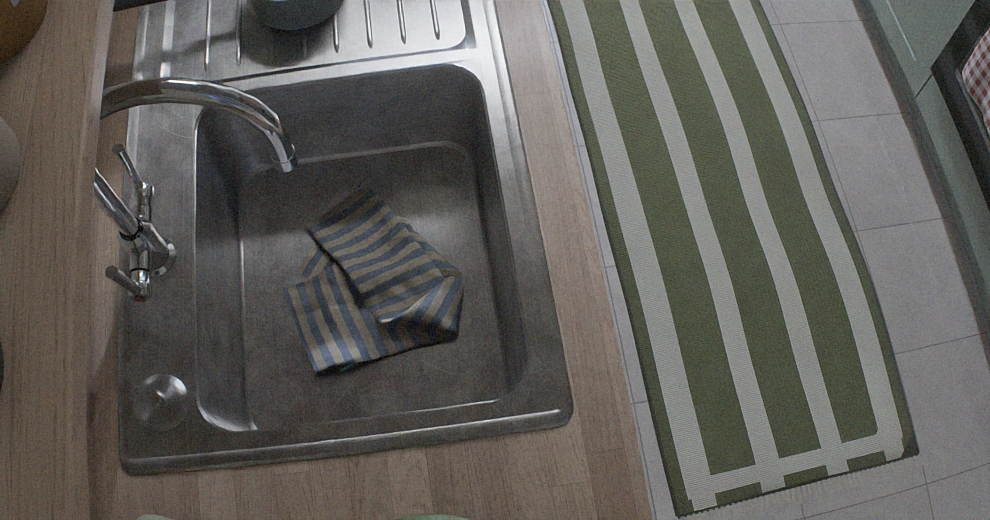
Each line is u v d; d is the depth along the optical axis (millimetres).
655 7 2279
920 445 1771
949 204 2018
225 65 1099
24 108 488
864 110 2151
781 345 1875
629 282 1939
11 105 489
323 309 1119
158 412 889
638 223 2001
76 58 504
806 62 2214
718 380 1841
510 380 1087
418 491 868
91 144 489
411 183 1212
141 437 884
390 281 1123
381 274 1122
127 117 1058
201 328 959
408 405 1078
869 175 2067
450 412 901
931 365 1852
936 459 1755
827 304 1915
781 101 2153
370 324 1108
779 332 1888
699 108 2139
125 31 1123
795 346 1873
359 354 1092
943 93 1836
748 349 1871
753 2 2295
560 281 967
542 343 934
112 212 838
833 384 1834
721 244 1979
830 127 2126
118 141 1046
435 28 1119
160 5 1138
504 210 1003
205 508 856
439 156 1230
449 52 1097
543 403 906
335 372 1096
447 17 1130
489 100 1066
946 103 1830
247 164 1202
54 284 438
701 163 2071
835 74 2199
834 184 2054
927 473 1742
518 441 891
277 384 1088
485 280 1150
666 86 2166
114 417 896
